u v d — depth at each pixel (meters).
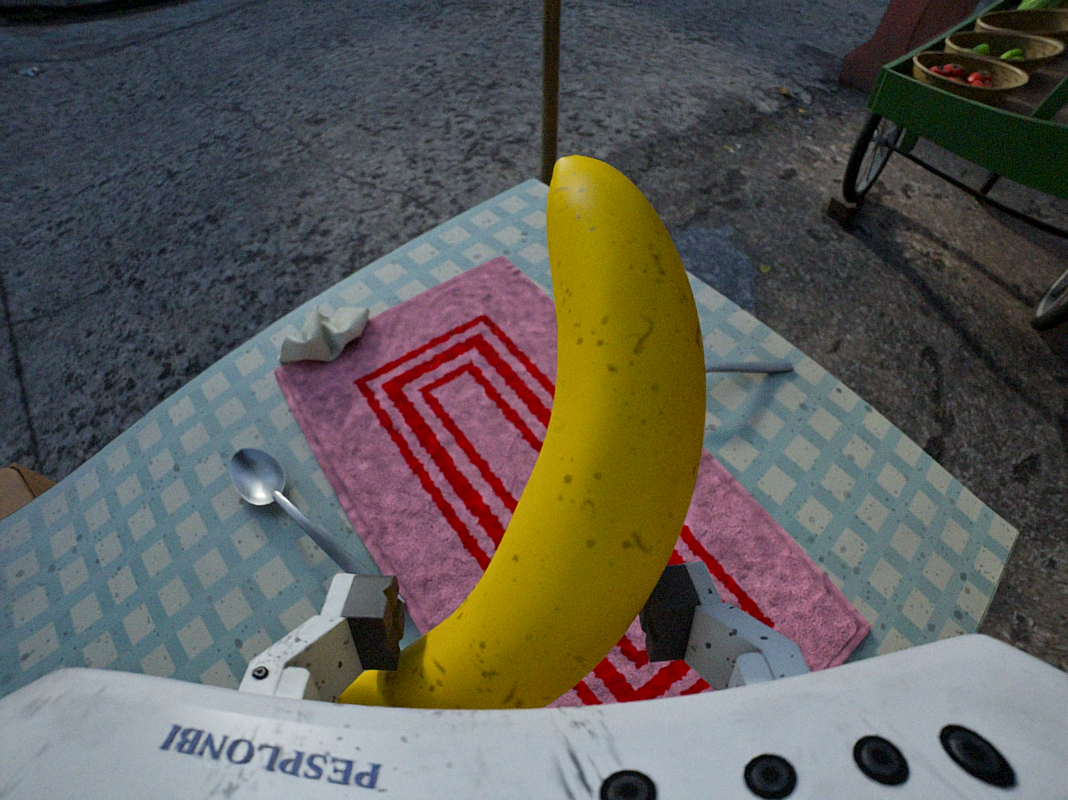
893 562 0.350
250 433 0.418
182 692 0.078
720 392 0.439
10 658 0.303
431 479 0.392
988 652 0.079
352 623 0.114
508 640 0.105
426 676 0.114
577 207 0.118
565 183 0.124
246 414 0.428
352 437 0.411
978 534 0.356
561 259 0.119
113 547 0.355
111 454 0.404
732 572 0.350
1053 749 0.064
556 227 0.122
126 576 0.342
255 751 0.069
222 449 0.409
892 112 1.146
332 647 0.109
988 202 1.442
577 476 0.105
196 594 0.340
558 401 0.115
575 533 0.103
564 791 0.067
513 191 0.595
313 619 0.111
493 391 0.435
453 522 0.373
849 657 0.313
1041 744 0.065
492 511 0.377
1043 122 0.938
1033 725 0.067
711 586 0.119
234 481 0.383
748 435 0.415
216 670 0.309
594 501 0.102
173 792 0.062
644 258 0.110
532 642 0.103
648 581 0.104
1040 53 1.204
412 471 0.395
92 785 0.062
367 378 0.443
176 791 0.062
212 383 0.447
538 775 0.069
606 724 0.078
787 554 0.355
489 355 0.455
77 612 0.323
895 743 0.066
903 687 0.075
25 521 0.363
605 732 0.076
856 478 0.391
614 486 0.102
